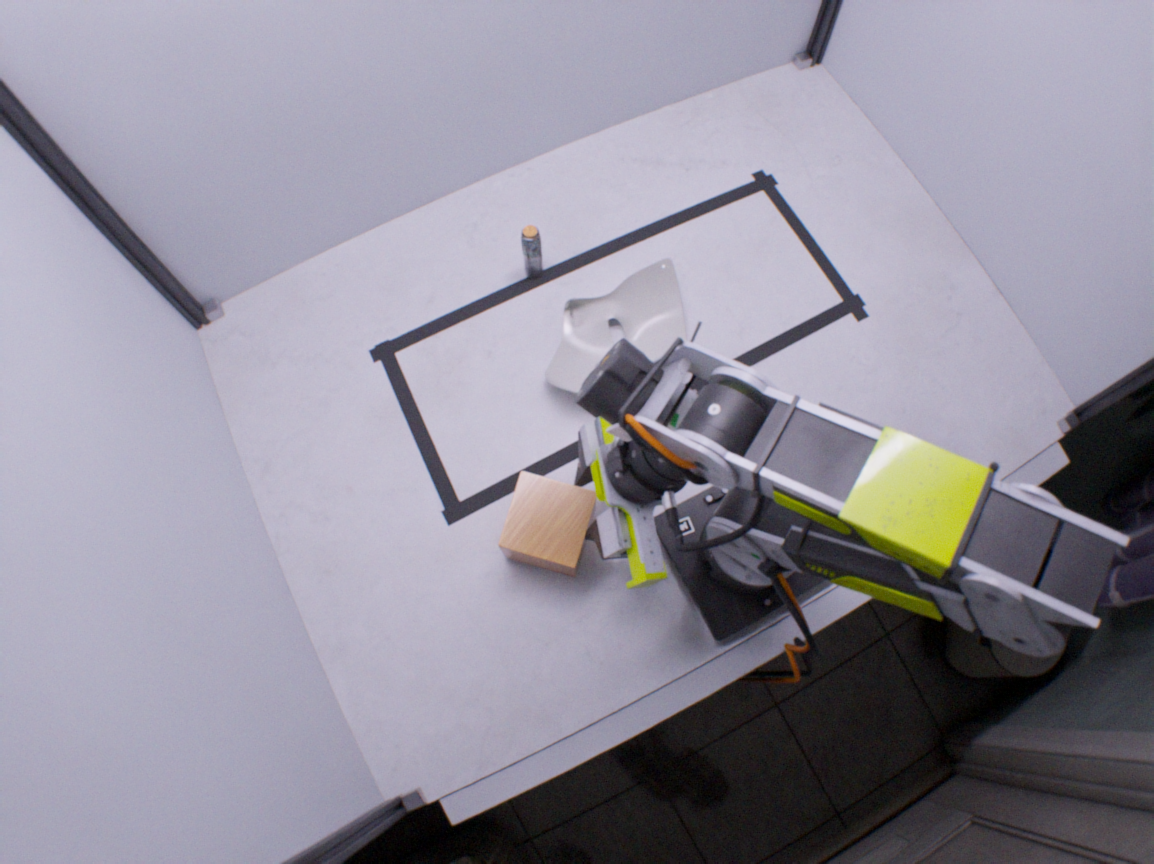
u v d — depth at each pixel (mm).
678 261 885
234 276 842
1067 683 1382
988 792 1317
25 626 306
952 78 773
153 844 315
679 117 953
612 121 937
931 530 427
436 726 727
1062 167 686
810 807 1520
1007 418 826
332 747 648
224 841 383
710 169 927
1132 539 1047
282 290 876
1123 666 1251
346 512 794
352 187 816
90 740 313
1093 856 874
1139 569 1036
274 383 839
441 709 732
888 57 855
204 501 642
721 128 948
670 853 1494
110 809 298
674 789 1538
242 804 430
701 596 752
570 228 899
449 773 713
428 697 736
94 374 517
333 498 799
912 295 874
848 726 1574
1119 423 1121
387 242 895
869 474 457
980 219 850
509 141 879
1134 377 693
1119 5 523
